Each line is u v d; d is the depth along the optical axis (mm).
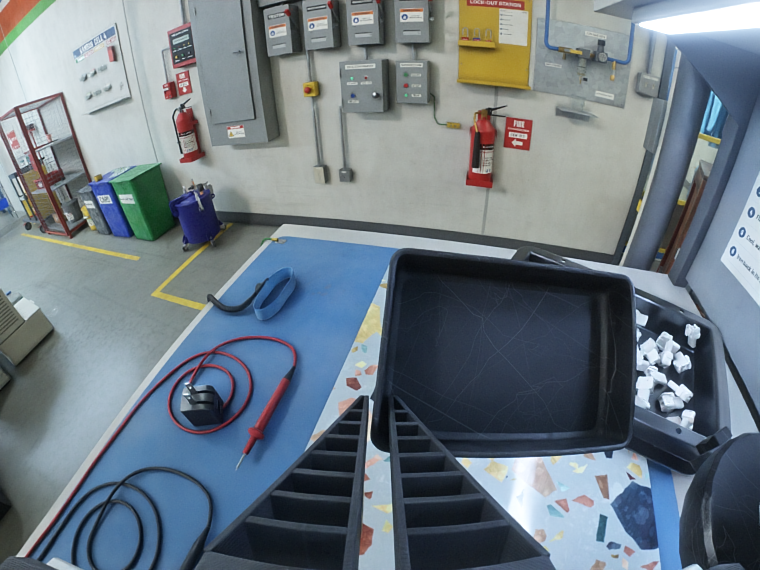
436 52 1512
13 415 1027
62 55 1917
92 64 1926
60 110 2352
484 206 1992
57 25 1717
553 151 1657
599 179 1655
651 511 185
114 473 225
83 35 1762
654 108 491
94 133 2433
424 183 2012
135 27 1681
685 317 294
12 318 1265
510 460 252
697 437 181
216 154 2260
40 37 1815
